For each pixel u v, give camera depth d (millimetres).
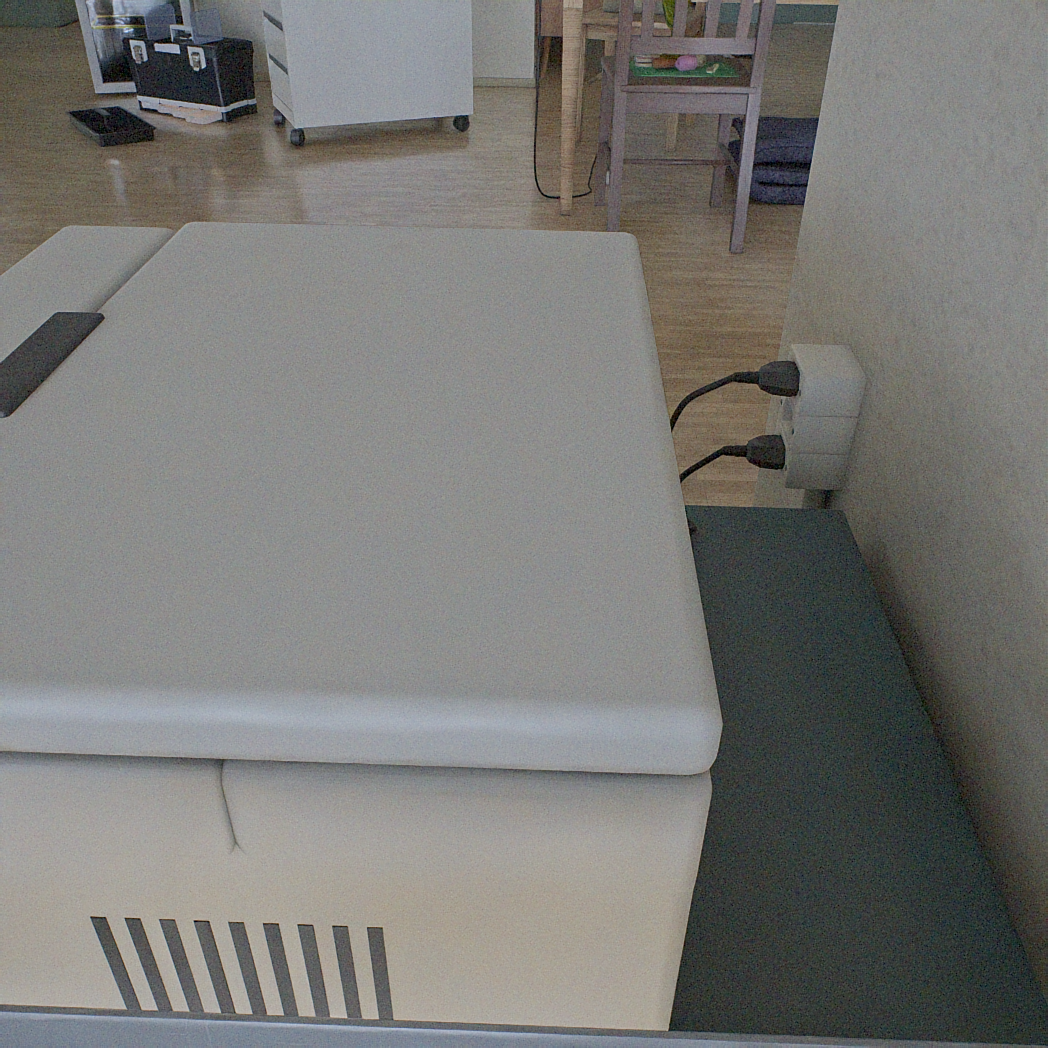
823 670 570
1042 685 460
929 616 598
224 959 323
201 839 288
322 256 536
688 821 276
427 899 301
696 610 294
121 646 276
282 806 278
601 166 3212
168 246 546
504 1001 332
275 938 315
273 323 461
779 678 564
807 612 613
